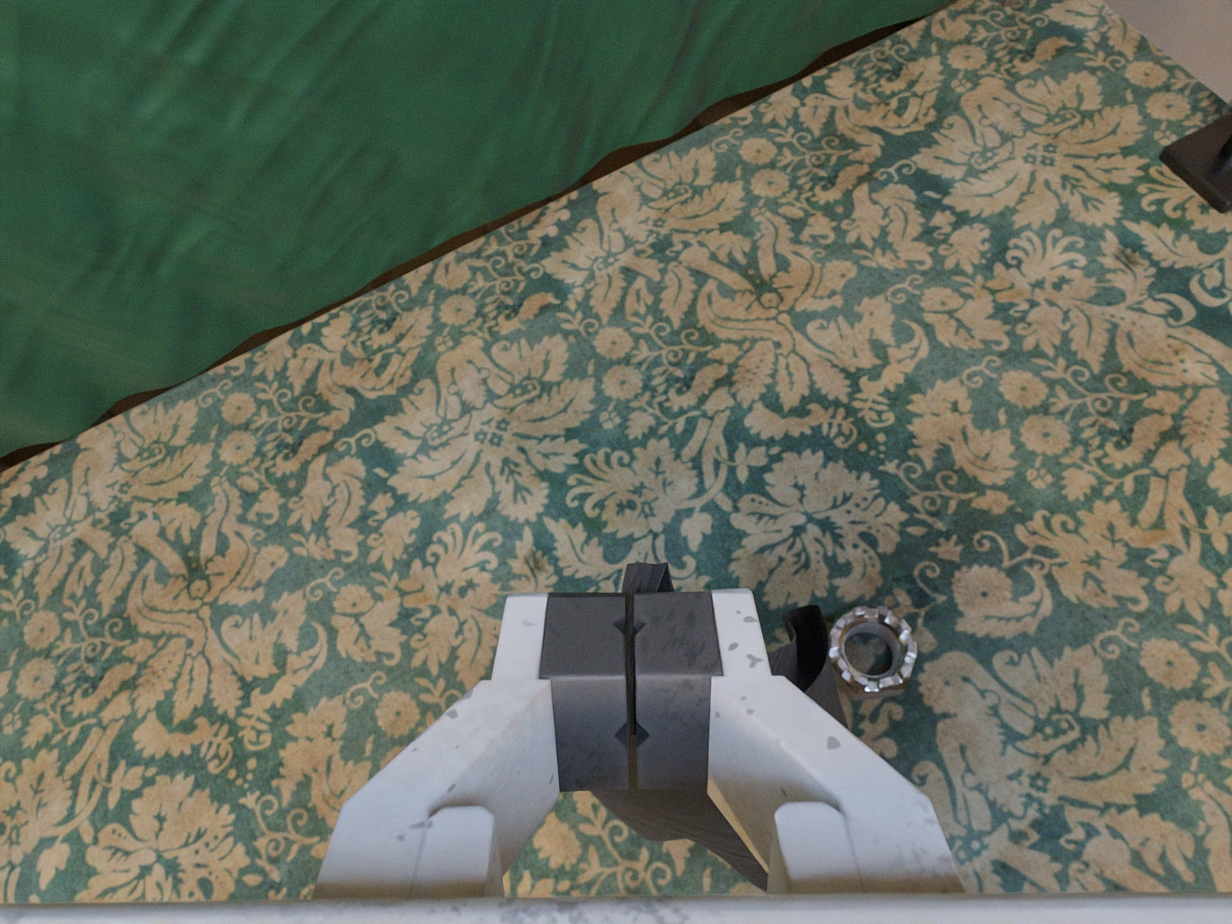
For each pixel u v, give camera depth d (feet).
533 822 0.306
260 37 1.548
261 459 1.985
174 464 2.019
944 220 1.950
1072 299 1.814
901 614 1.600
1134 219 1.870
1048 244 1.880
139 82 1.519
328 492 1.917
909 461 1.723
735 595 0.331
